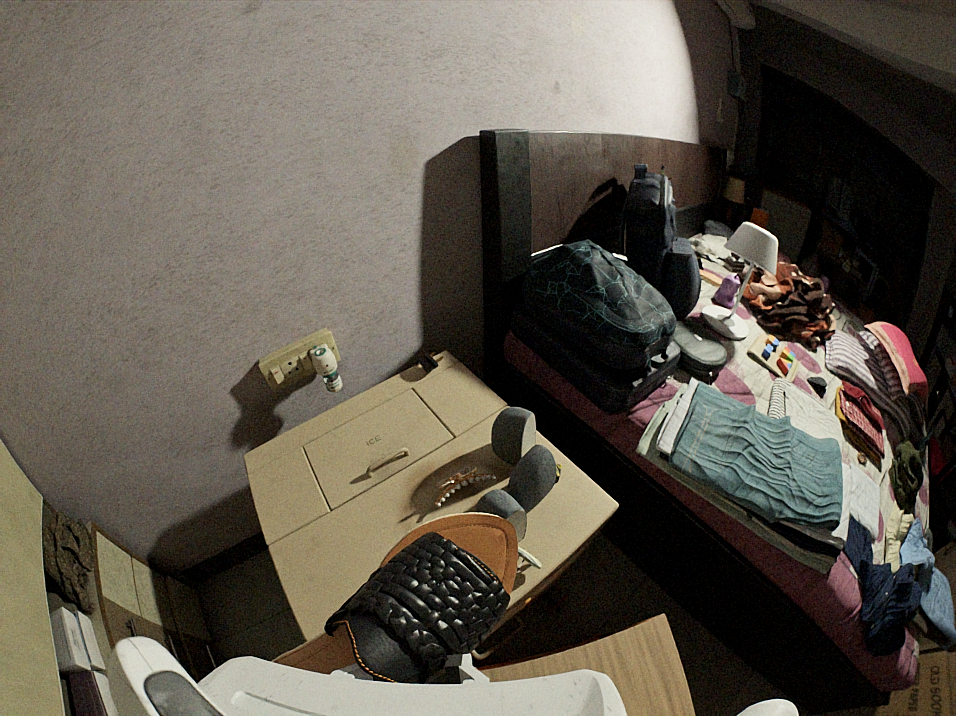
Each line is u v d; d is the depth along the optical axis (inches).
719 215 77.11
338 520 20.26
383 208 25.98
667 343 26.31
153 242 15.87
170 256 17.24
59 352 12.57
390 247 28.45
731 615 22.24
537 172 30.00
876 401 23.18
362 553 18.61
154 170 13.38
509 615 22.18
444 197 28.80
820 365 31.17
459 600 7.23
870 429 20.27
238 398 26.36
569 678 4.36
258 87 14.85
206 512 29.31
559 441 37.78
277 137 17.85
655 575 31.62
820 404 25.45
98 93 5.61
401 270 30.47
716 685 20.12
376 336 32.77
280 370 26.50
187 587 29.18
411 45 18.69
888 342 20.14
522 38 22.56
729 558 21.52
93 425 16.94
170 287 18.25
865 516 14.16
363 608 6.60
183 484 25.96
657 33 29.23
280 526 19.71
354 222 25.15
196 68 10.99
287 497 21.41
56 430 13.55
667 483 26.74
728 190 64.23
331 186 22.35
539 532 19.30
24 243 5.90
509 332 39.31
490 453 23.93
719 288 42.29
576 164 32.44
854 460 19.77
